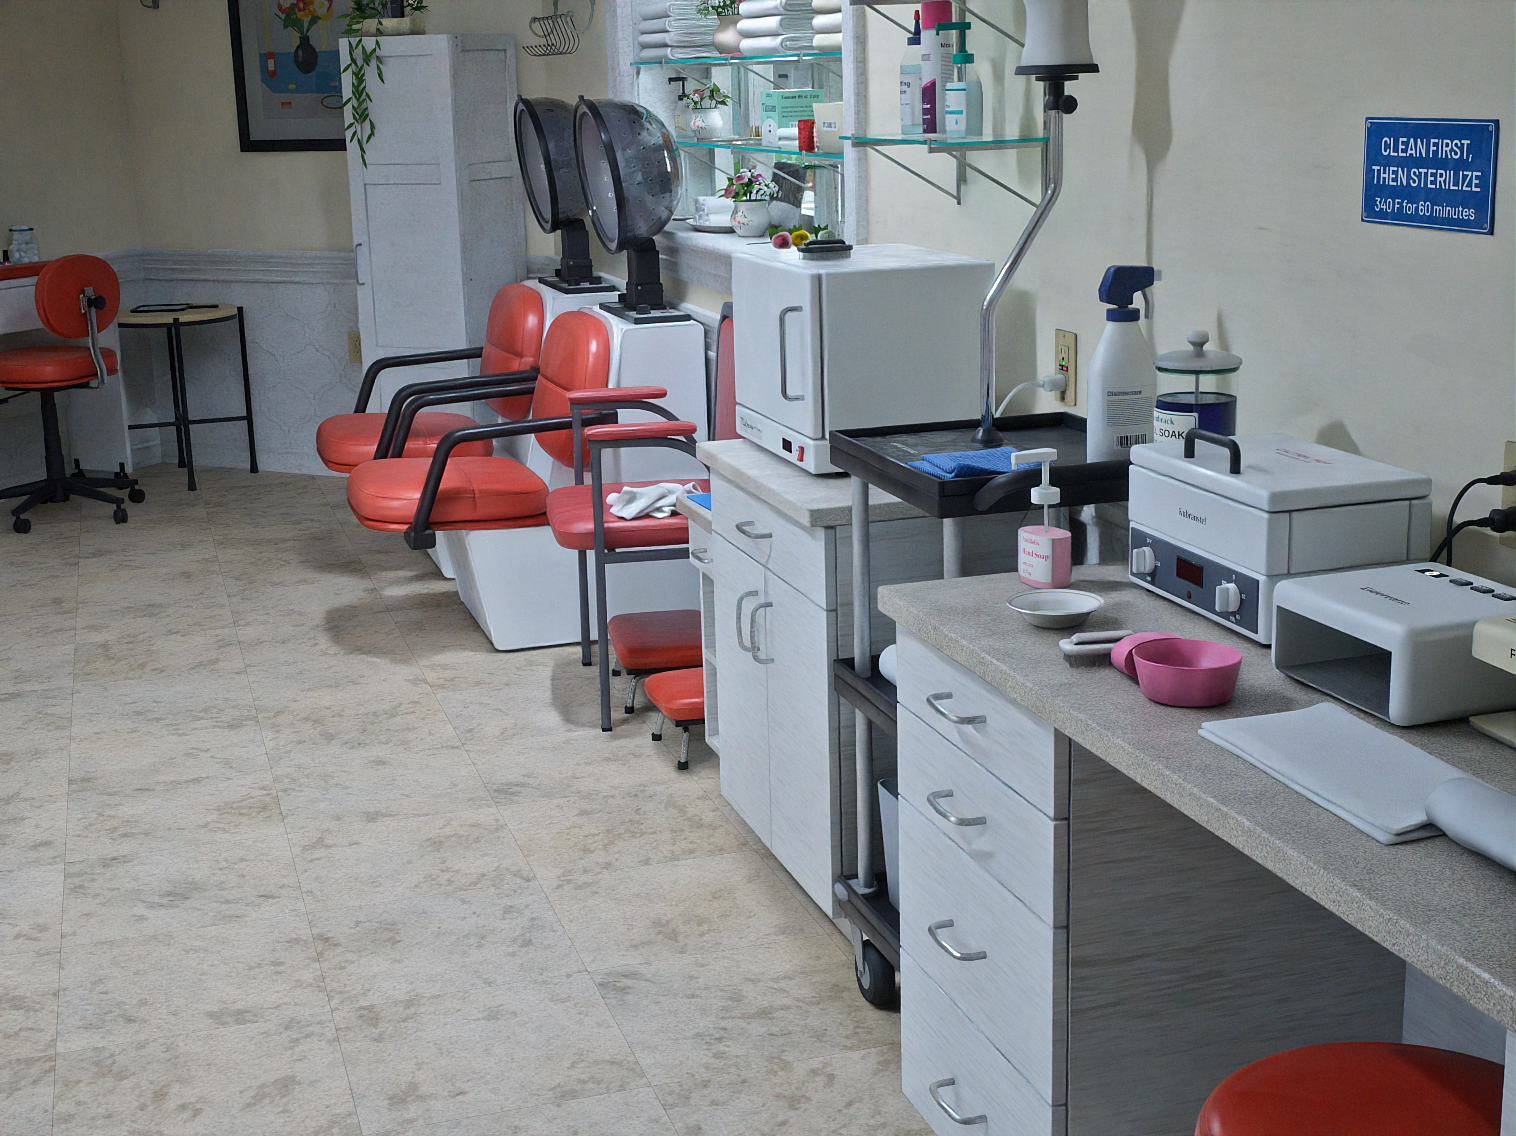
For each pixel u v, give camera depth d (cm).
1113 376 270.0
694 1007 314.2
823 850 320.6
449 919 349.9
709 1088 289.0
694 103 529.3
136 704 477.8
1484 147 216.7
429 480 488.7
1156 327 290.2
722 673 367.9
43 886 369.9
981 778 229.1
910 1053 260.9
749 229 497.0
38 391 672.4
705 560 387.3
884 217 388.4
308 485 733.1
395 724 457.1
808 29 449.3
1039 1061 221.1
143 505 706.6
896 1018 308.6
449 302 660.2
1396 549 217.6
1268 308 261.4
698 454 359.6
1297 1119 173.0
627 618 481.4
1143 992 219.3
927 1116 257.1
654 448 510.2
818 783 319.7
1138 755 186.1
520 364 578.8
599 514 436.3
